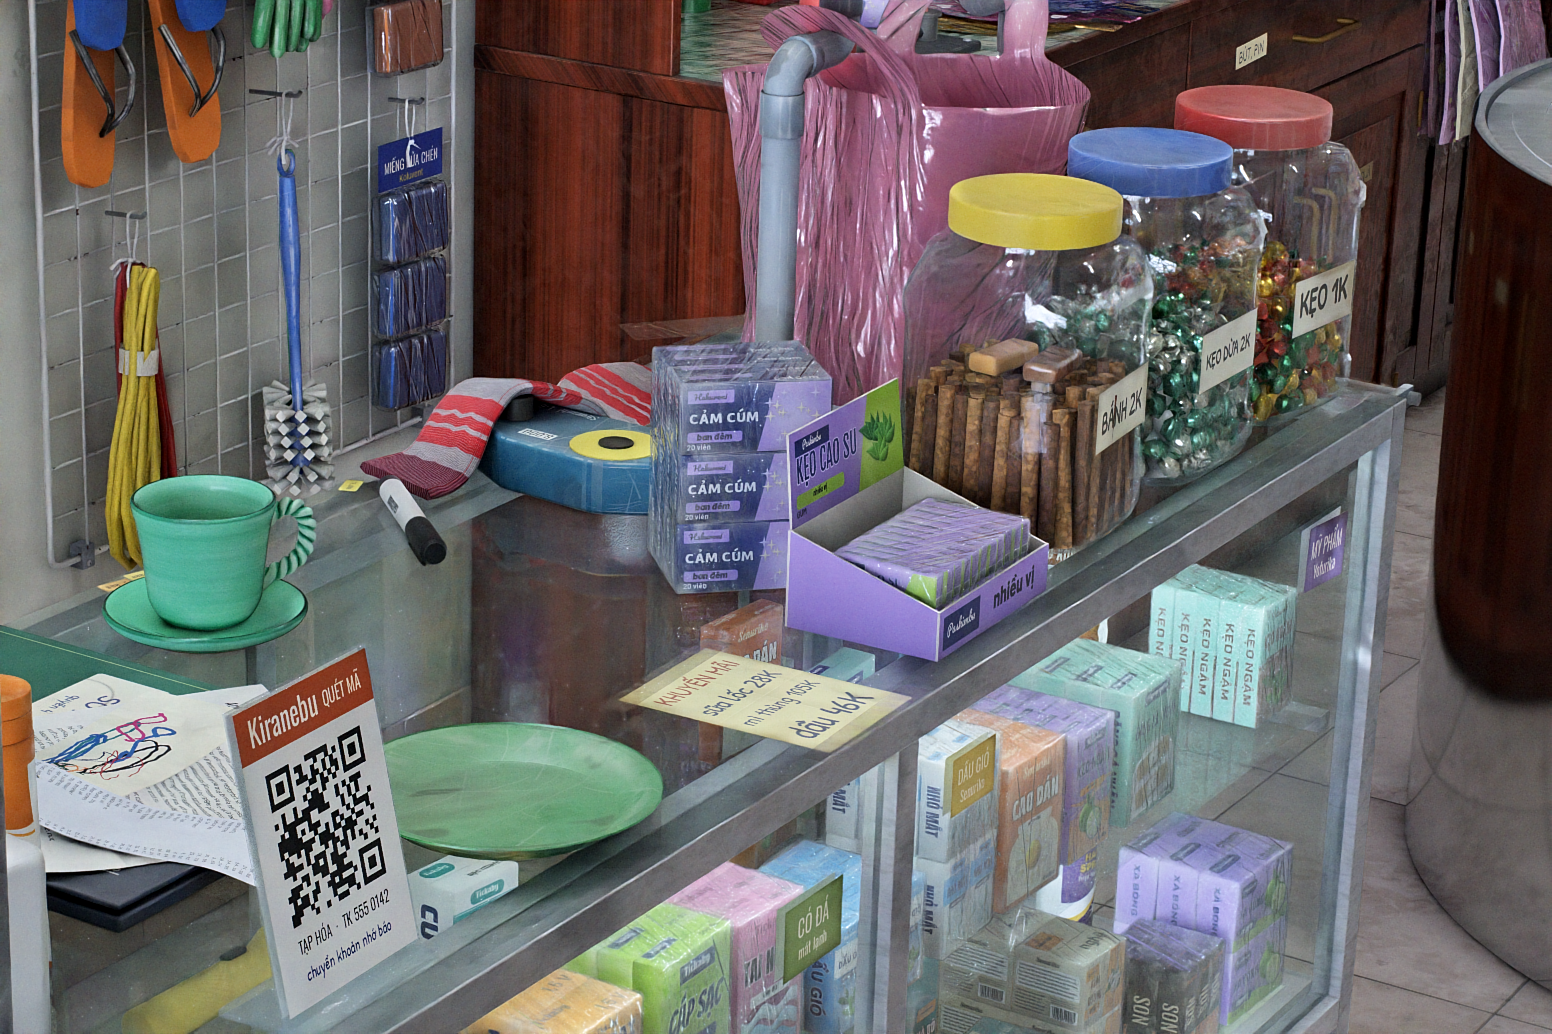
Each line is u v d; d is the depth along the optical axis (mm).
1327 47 4901
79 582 3742
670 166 4034
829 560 2283
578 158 4095
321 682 1802
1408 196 5258
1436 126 5416
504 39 4104
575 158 4097
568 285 4148
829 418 2321
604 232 4103
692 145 4012
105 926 1882
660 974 2137
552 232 4140
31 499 3655
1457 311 4087
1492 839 4004
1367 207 5140
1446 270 5743
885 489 2396
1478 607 3998
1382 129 5129
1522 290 3856
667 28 3989
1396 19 5087
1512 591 3922
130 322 3630
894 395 2393
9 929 1711
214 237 3791
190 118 3655
